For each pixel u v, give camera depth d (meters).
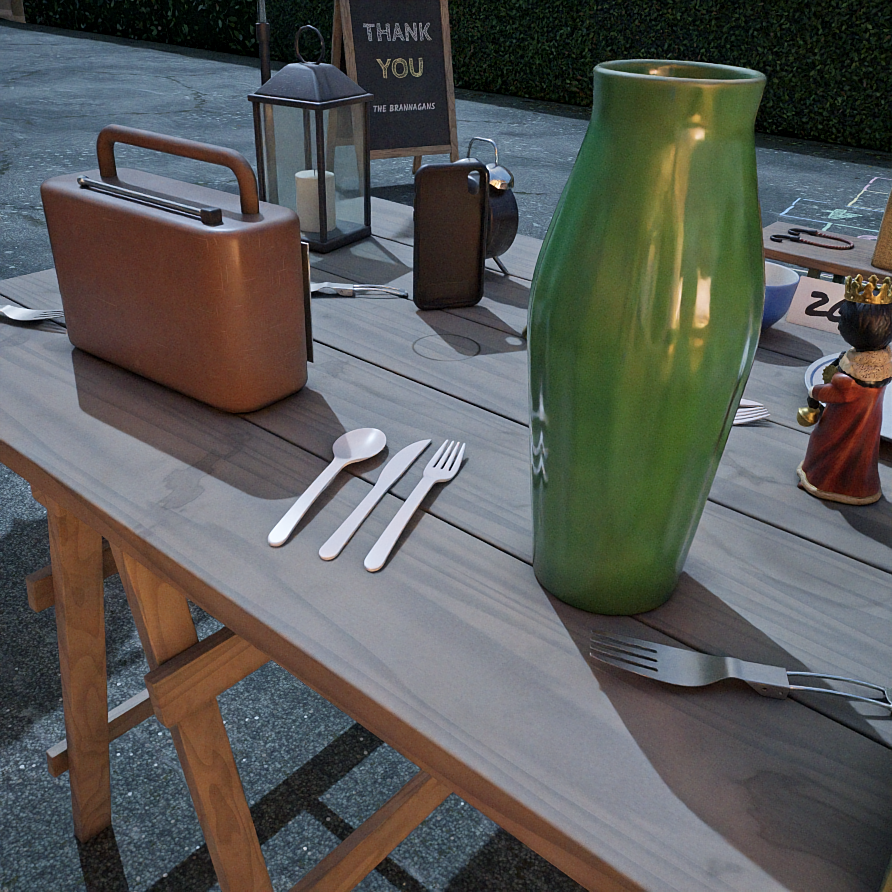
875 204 4.563
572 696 0.454
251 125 5.957
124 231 0.686
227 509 0.594
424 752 0.434
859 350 0.593
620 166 0.396
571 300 0.422
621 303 0.406
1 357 0.795
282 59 9.253
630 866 0.370
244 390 0.693
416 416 0.722
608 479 0.454
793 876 0.369
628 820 0.390
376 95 4.160
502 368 0.811
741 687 0.464
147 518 0.581
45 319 0.878
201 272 0.648
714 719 0.444
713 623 0.509
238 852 0.869
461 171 0.881
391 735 0.449
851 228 4.129
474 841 1.215
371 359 0.819
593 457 0.452
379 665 0.469
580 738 0.430
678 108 0.378
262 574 0.534
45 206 0.741
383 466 0.651
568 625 0.502
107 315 0.747
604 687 0.461
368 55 4.096
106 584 1.673
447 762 0.424
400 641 0.486
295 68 1.036
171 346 0.708
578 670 0.471
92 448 0.659
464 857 1.193
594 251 0.409
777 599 0.530
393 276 1.030
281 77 1.040
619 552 0.480
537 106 7.129
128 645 1.530
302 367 0.733
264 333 0.683
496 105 7.103
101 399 0.729
